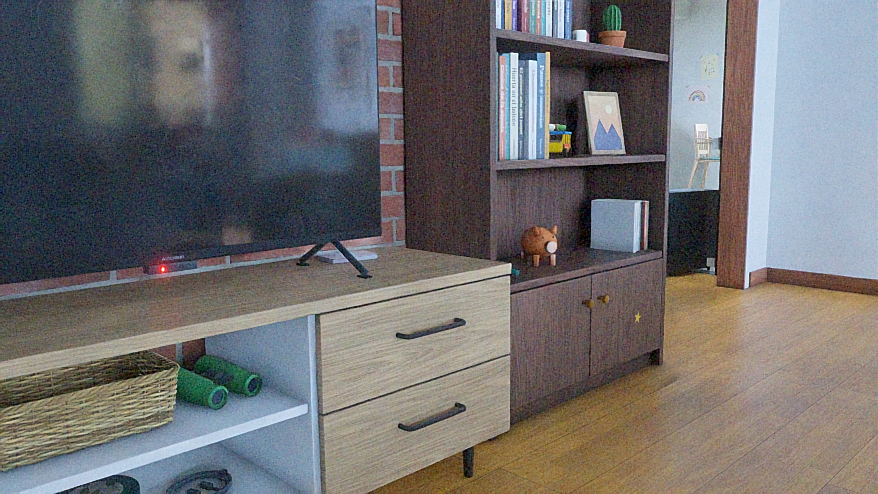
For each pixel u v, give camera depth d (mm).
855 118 3486
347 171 1505
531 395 1951
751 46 3507
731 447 1791
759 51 3559
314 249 1542
